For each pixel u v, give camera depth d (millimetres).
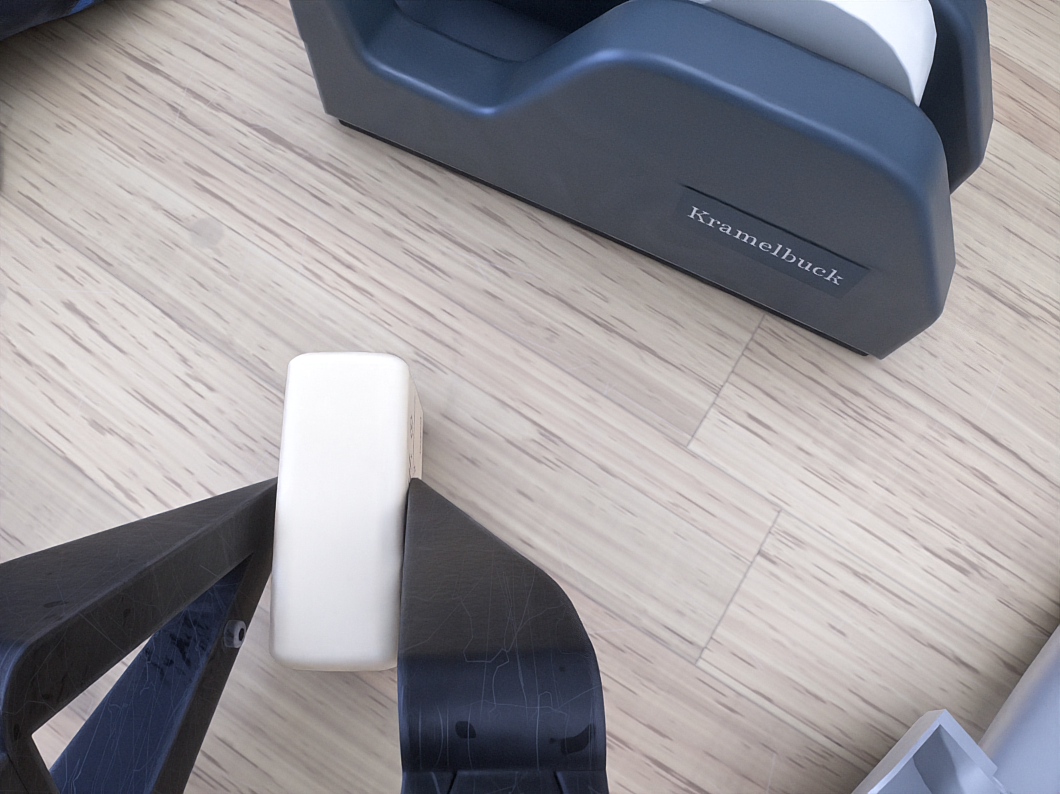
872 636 164
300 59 196
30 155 183
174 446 165
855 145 122
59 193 181
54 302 173
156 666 110
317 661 121
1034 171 203
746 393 178
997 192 199
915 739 138
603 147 150
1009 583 169
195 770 147
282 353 173
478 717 69
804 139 124
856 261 147
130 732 101
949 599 167
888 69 127
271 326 175
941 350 185
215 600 120
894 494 173
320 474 129
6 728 67
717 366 179
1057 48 217
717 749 155
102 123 187
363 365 135
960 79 146
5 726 67
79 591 84
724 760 155
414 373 174
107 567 92
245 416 168
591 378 176
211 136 188
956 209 197
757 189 141
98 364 169
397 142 183
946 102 153
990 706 161
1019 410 182
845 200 133
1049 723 138
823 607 165
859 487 173
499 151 167
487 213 186
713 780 154
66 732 147
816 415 177
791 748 156
